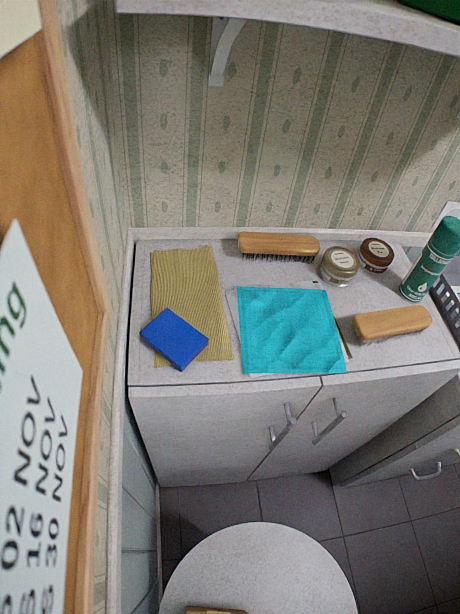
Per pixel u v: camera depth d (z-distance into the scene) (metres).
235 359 0.566
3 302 0.118
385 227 0.782
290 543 0.720
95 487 0.242
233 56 0.479
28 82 0.152
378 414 0.727
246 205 0.704
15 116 0.142
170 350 0.545
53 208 0.203
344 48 0.476
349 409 0.665
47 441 0.152
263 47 0.471
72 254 0.247
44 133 0.181
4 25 0.105
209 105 0.537
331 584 0.663
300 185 0.676
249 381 0.549
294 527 1.149
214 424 0.637
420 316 0.601
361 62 0.493
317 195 0.698
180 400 0.533
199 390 0.528
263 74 0.504
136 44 0.451
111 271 0.524
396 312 0.602
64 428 0.179
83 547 0.206
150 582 0.724
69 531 0.193
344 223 0.763
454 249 0.558
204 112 0.546
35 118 0.166
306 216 0.739
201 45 0.462
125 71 0.480
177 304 0.626
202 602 0.630
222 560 0.689
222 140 0.589
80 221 0.254
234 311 0.625
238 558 0.694
